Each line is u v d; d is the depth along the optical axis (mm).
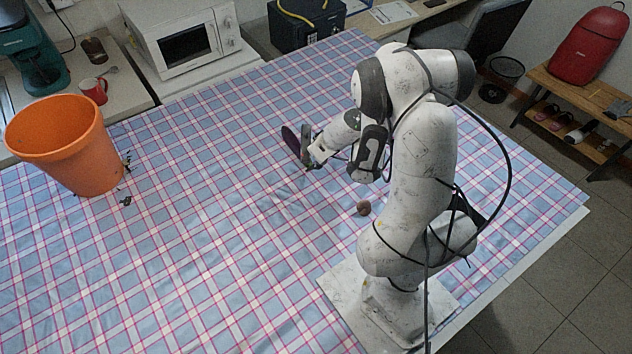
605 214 2206
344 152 1315
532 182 1236
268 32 2147
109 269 1043
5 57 1603
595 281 1951
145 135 1363
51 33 1645
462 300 992
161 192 1206
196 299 991
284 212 1160
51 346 918
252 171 1261
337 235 1111
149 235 1109
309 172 1259
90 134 1007
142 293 1001
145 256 1067
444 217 696
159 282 1020
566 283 1944
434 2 2291
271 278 1028
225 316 964
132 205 1174
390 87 574
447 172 574
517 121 2573
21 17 1304
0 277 1027
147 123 1401
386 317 915
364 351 914
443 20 3006
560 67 2229
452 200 1169
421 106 560
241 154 1307
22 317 961
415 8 2263
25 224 1131
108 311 971
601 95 2202
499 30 2202
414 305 871
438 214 615
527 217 1152
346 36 1767
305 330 944
